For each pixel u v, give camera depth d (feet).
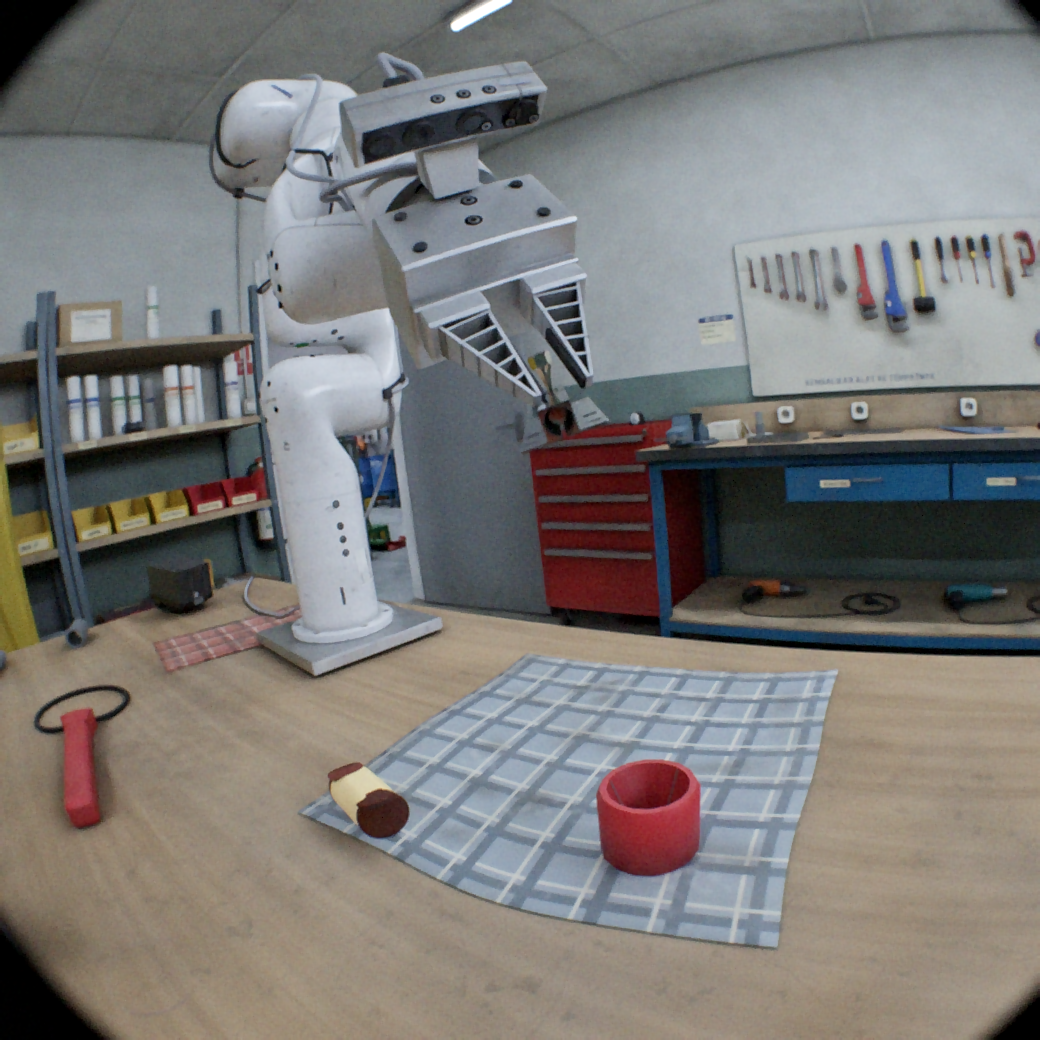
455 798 1.186
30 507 6.117
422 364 0.928
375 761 1.356
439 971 0.705
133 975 0.585
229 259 8.660
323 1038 0.552
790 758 1.161
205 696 1.773
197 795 1.177
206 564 2.934
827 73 6.976
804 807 0.991
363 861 0.980
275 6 4.979
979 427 6.538
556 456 9.470
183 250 7.925
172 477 8.081
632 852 0.872
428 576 12.348
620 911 0.809
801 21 6.211
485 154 10.919
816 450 6.428
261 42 5.654
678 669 1.716
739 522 9.487
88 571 6.882
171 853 0.941
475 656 2.020
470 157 0.818
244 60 5.938
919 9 5.186
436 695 1.733
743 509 9.410
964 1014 0.422
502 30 6.644
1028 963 0.445
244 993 0.613
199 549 8.469
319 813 1.132
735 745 1.259
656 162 9.017
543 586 10.845
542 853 0.983
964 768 0.949
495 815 1.115
